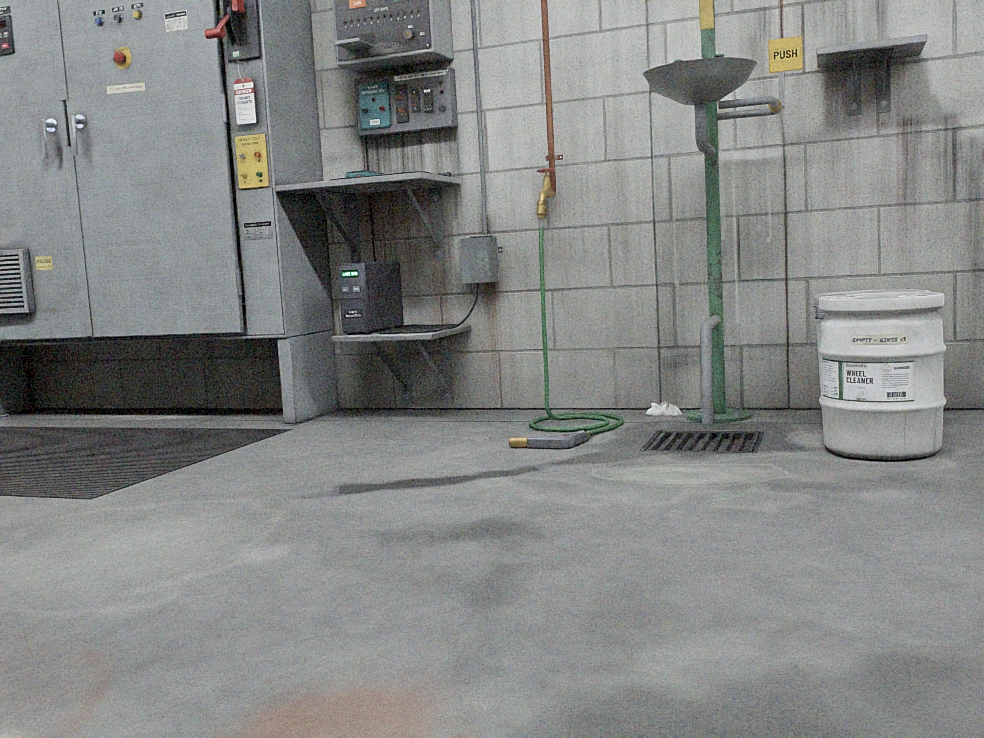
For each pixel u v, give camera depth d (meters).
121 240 3.294
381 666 1.224
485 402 3.288
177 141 3.164
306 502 2.116
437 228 3.261
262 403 3.600
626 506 1.930
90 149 3.289
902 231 2.771
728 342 2.981
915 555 1.533
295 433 3.029
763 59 2.841
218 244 3.161
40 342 3.507
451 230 3.250
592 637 1.278
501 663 1.212
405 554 1.693
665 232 3.004
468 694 1.131
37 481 2.486
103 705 1.157
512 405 3.256
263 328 3.171
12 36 3.336
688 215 2.974
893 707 1.041
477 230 3.218
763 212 2.896
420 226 3.287
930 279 2.762
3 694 1.205
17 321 3.500
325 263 3.387
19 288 3.473
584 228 3.092
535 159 3.118
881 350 2.147
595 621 1.334
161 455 2.754
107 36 3.206
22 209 3.425
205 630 1.384
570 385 3.176
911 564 1.492
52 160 3.351
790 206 2.868
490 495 2.084
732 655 1.197
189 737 1.064
